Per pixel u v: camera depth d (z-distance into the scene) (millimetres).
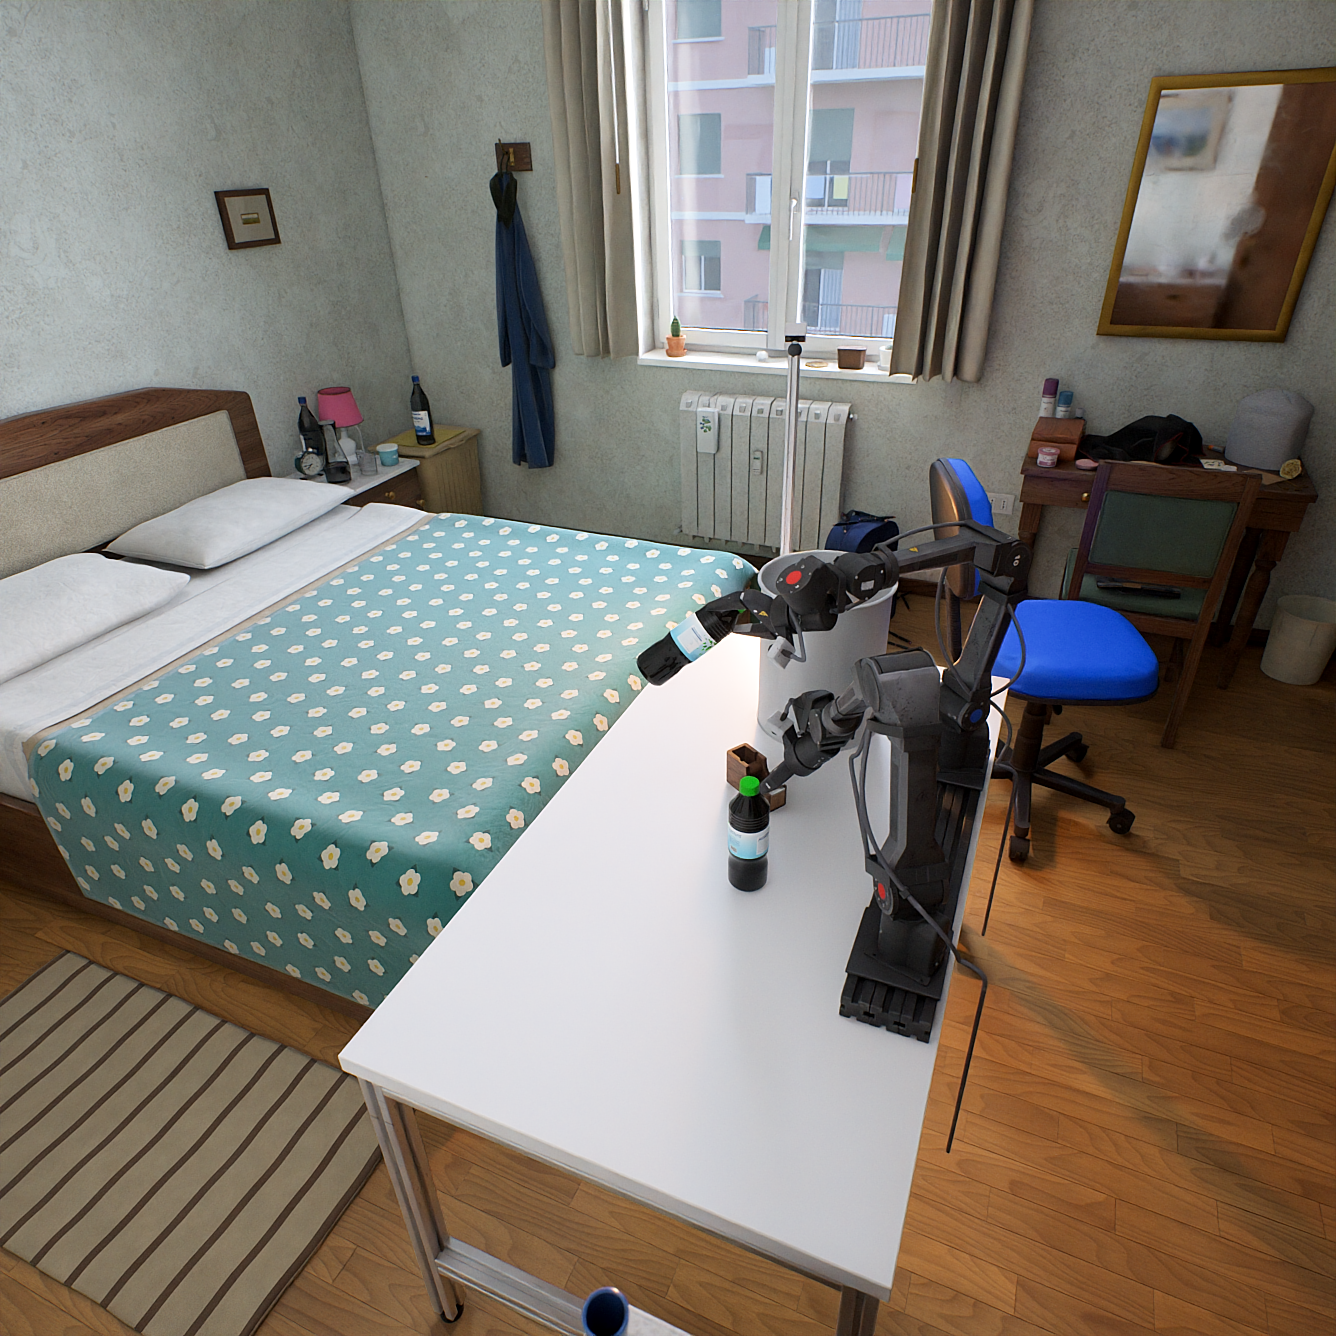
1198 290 2964
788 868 1464
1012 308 3223
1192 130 2776
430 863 1700
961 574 2152
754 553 4127
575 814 1594
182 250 3190
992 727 1790
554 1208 1716
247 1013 2117
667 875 1457
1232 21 2645
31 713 2210
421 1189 1377
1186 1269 1604
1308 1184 1726
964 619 3693
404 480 3876
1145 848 2514
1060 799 2702
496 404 4294
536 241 3815
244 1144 1838
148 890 2104
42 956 2285
